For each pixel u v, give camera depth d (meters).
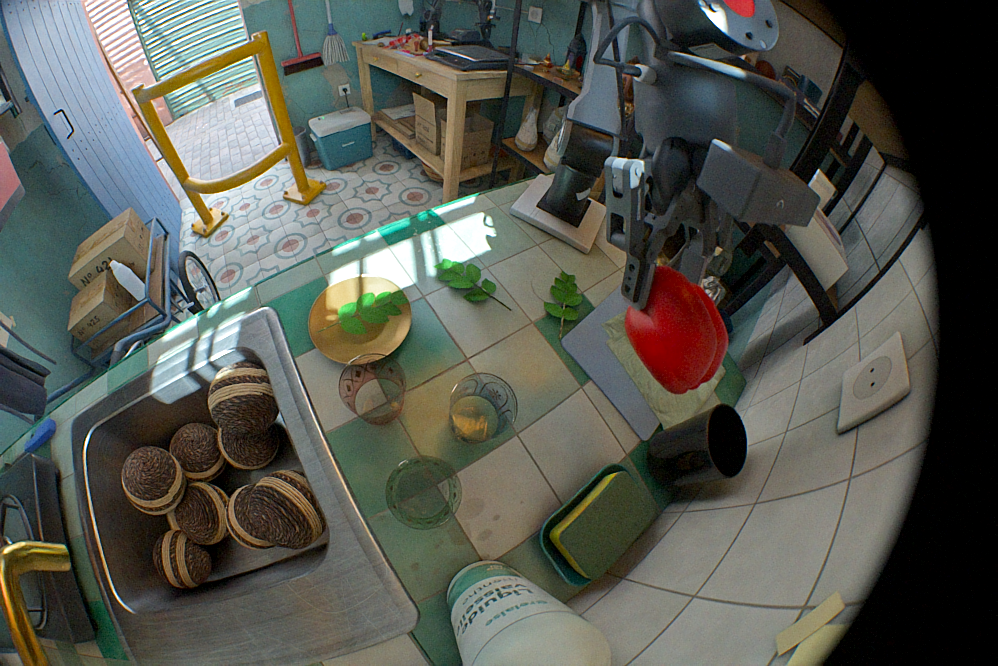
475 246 0.434
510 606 0.128
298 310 0.390
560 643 0.083
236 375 0.342
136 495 0.269
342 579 0.238
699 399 0.298
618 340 0.347
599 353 0.344
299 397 0.329
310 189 1.840
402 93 2.073
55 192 0.774
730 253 0.689
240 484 0.434
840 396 0.082
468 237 0.443
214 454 0.396
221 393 0.326
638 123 0.138
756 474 0.148
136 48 1.979
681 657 0.061
